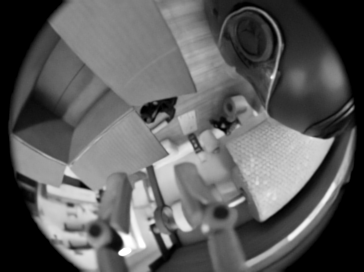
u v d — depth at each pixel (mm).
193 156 461
